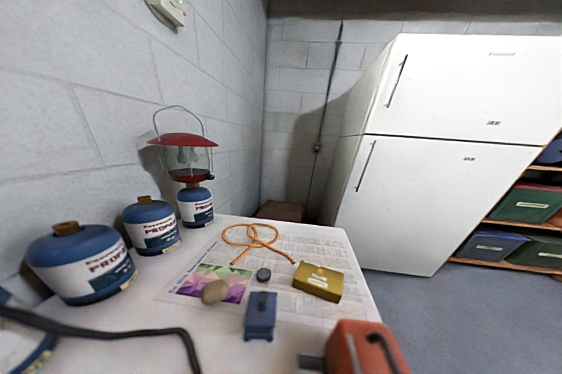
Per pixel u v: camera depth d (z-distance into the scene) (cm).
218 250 43.8
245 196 135.2
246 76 97.4
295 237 52.3
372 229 98.8
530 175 140.2
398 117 70.4
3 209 24.2
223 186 93.0
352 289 35.1
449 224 91.1
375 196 88.6
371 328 19.8
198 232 51.2
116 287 29.9
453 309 93.4
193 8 51.4
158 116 46.1
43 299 30.0
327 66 122.4
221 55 69.8
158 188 50.3
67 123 29.1
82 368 20.9
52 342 22.1
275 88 133.0
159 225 37.5
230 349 23.8
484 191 80.5
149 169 46.2
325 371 18.4
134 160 41.7
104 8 31.2
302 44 118.3
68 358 21.7
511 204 101.1
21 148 24.8
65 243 23.8
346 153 101.3
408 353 71.8
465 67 60.6
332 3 107.0
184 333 24.6
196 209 49.5
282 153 157.2
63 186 30.0
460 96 64.7
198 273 36.2
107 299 29.4
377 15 107.1
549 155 91.3
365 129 74.9
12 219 25.2
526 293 108.2
